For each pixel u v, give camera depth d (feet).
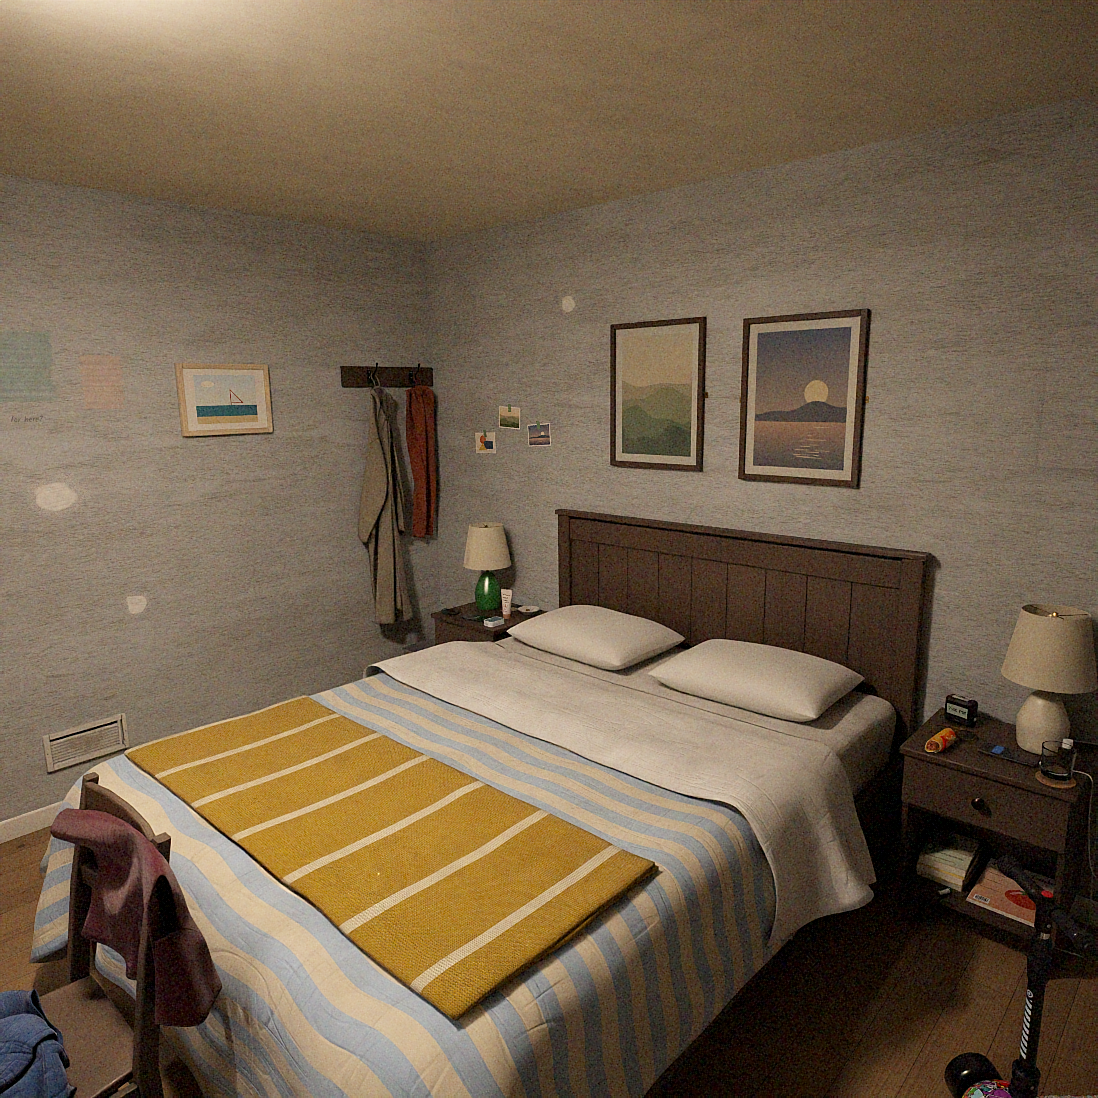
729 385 9.865
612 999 4.763
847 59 6.176
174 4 5.164
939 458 8.314
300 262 11.749
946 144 7.832
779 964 7.502
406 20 5.429
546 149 8.355
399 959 4.633
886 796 8.413
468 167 8.980
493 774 7.027
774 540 9.501
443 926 4.917
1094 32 5.763
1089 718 7.732
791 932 6.314
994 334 7.795
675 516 10.718
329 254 12.083
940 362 8.168
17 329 9.240
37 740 9.915
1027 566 7.902
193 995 4.509
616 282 10.804
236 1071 5.118
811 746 7.483
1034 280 7.499
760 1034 6.691
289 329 11.748
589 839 5.833
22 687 9.721
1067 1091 6.110
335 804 6.412
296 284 11.744
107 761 7.299
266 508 11.819
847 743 7.808
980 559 8.189
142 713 10.832
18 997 4.992
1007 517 7.959
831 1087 6.174
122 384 10.145
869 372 8.673
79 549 10.007
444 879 5.401
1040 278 7.464
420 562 14.127
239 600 11.677
